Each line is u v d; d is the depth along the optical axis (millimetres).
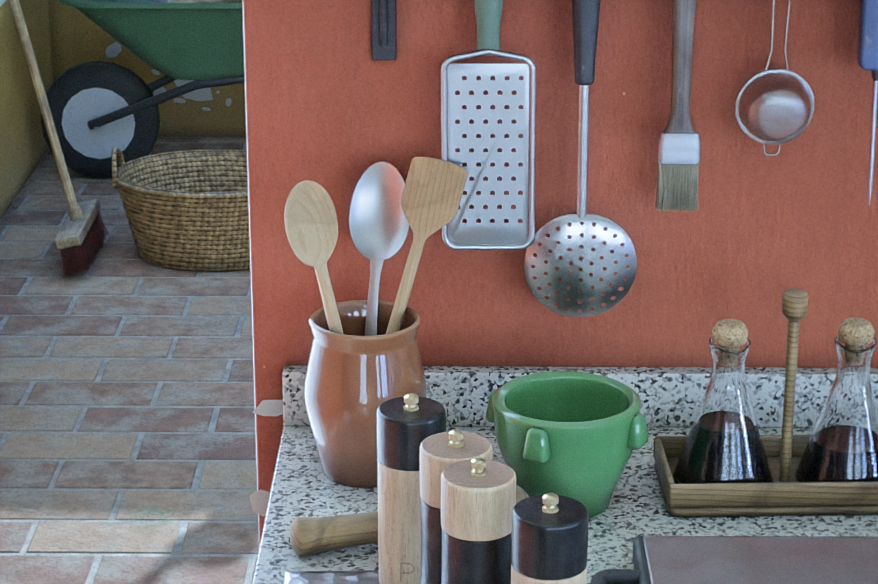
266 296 2035
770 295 2030
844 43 1948
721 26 1944
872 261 2018
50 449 4281
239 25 5708
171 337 4892
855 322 1863
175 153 5554
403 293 1922
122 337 4886
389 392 1880
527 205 1949
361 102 1970
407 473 1687
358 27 1947
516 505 1527
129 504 4036
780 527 1846
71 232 5259
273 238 2015
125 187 5293
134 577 3751
